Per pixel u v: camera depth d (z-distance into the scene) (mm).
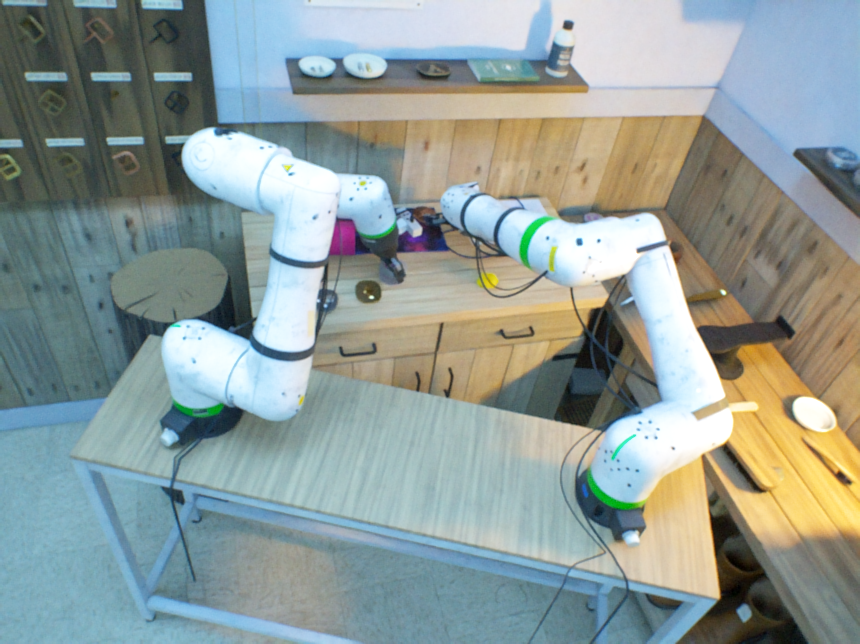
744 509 1588
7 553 2111
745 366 1931
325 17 1696
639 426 1330
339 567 2213
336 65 1743
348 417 1567
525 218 1457
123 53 1598
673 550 1430
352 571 2209
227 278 1832
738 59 2062
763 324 1878
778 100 1929
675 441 1329
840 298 1795
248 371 1306
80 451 1419
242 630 2038
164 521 2249
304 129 1898
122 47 1589
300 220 1158
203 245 2086
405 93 1723
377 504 1419
